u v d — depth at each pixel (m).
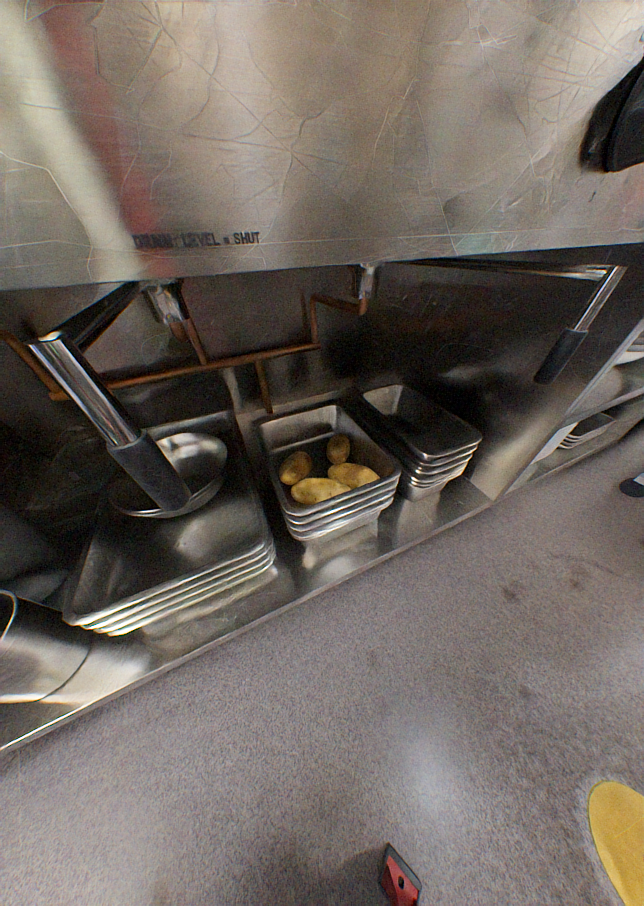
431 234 0.145
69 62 0.071
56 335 0.094
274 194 0.107
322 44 0.088
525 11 0.103
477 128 0.122
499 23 0.102
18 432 0.736
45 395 0.707
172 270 0.109
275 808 0.408
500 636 0.573
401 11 0.090
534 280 0.427
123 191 0.090
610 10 0.115
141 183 0.090
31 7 0.065
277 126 0.095
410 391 0.693
